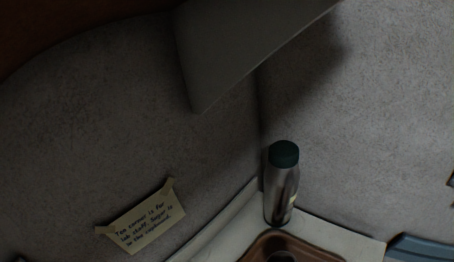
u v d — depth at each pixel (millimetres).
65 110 128
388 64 170
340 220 400
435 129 125
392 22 126
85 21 91
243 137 416
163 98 231
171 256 311
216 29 155
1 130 51
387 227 269
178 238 327
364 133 262
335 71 254
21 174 80
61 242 122
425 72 114
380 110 218
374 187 280
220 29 152
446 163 105
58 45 97
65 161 136
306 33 255
